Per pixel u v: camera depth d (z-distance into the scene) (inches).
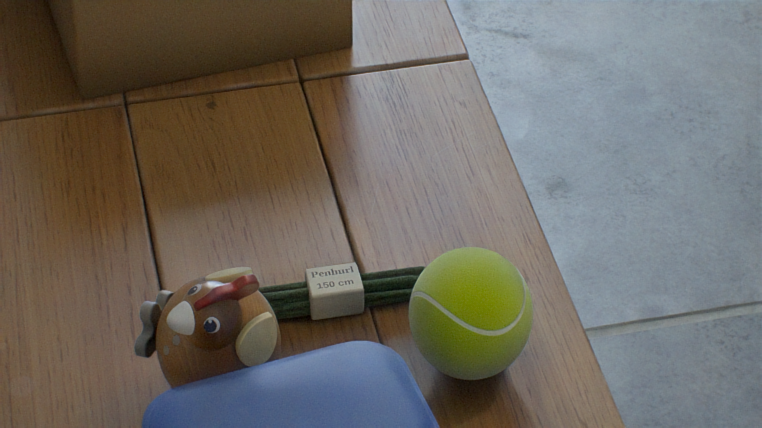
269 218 46.63
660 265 73.71
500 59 83.44
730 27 85.17
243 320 39.97
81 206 46.97
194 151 48.53
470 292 40.95
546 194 76.80
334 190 47.62
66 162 48.21
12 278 45.07
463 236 46.14
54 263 45.45
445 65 51.18
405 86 50.50
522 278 41.87
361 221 46.55
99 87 49.98
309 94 50.27
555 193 76.84
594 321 71.45
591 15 85.85
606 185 77.20
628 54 83.70
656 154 78.65
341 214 47.00
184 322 39.12
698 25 85.29
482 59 83.44
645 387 68.96
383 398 37.94
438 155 48.40
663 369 69.63
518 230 46.30
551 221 75.59
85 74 49.64
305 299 43.84
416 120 49.44
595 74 82.64
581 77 82.48
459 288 41.01
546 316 44.11
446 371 41.74
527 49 83.98
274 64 51.22
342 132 49.08
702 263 73.79
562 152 78.75
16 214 46.75
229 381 38.29
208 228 46.36
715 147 78.98
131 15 49.10
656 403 68.38
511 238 46.09
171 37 49.83
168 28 49.65
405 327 43.85
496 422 41.68
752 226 75.37
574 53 83.76
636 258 74.00
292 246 45.88
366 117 49.54
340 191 47.38
